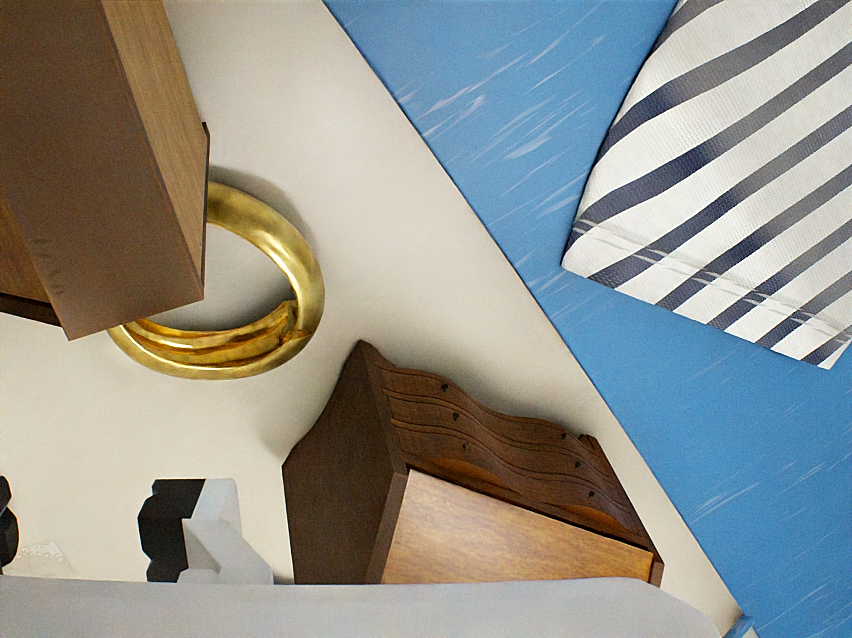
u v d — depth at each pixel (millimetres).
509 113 301
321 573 297
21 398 333
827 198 333
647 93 302
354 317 341
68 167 183
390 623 113
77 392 336
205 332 330
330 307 337
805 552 441
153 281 199
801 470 410
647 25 294
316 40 289
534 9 285
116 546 375
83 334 202
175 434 352
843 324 366
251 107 296
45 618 112
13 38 167
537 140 308
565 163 314
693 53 297
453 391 340
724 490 406
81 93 176
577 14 288
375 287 336
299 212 317
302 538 321
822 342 367
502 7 283
